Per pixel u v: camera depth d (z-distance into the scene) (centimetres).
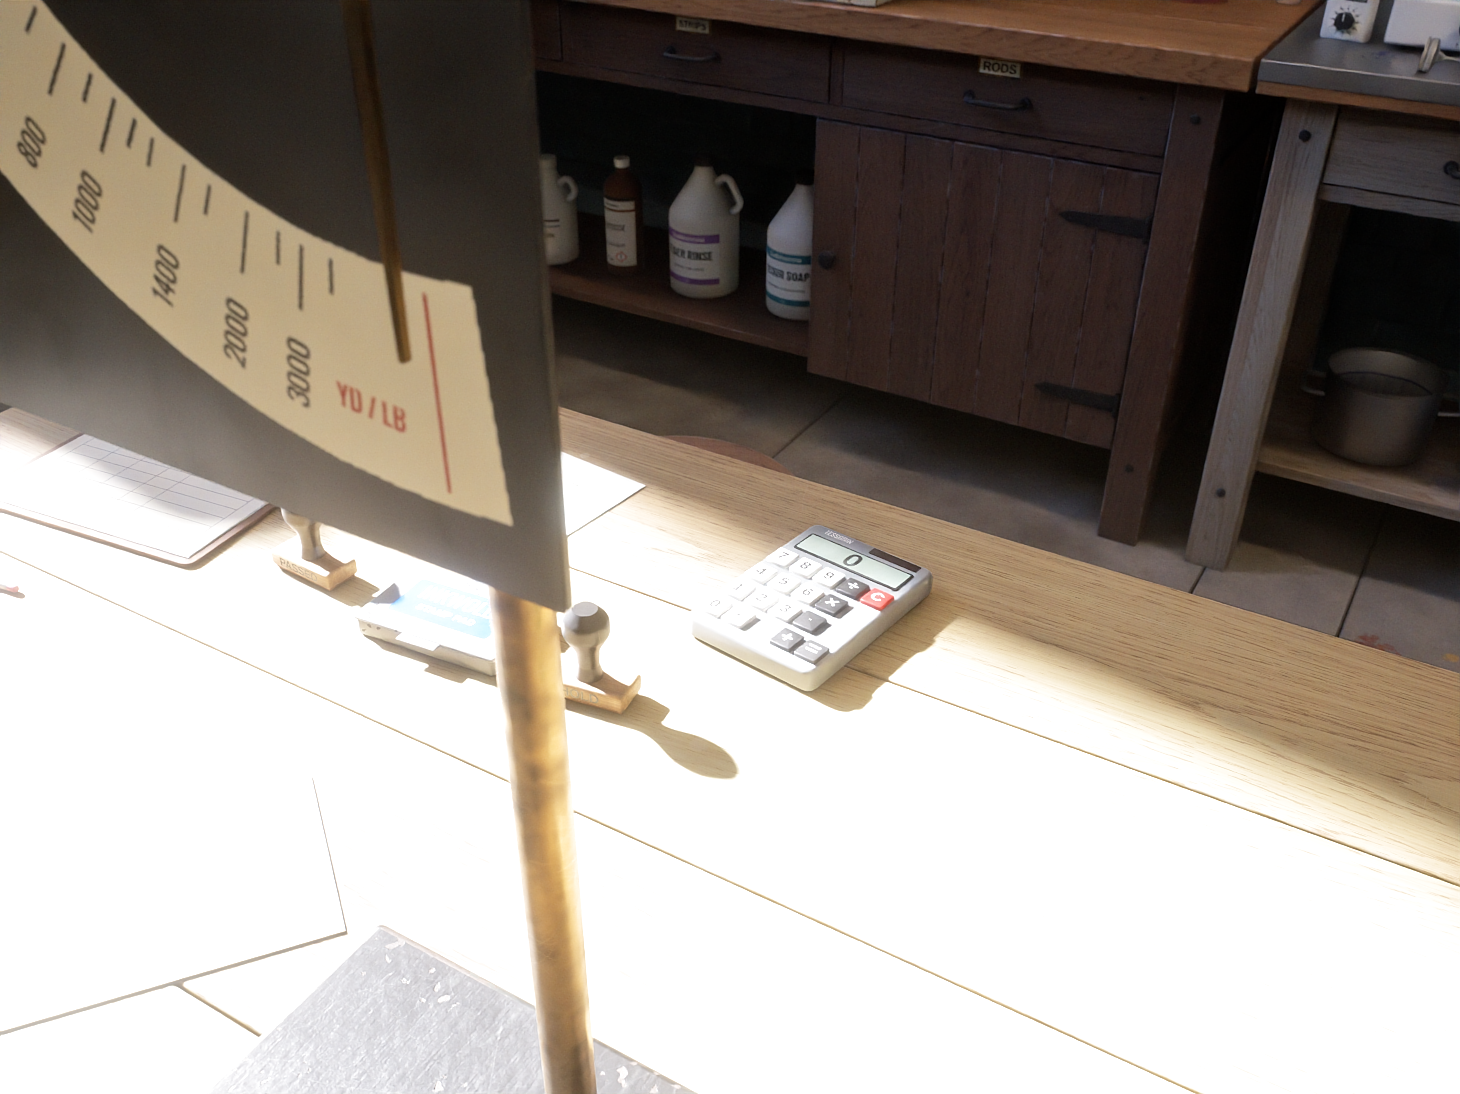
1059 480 275.5
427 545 40.5
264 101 35.2
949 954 69.0
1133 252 229.1
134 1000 66.5
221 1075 60.4
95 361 45.2
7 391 49.1
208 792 78.7
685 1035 64.9
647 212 351.0
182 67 36.2
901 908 71.5
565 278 312.5
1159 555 252.5
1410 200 203.4
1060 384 247.7
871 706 85.3
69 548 100.3
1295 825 76.8
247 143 36.3
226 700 85.7
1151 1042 64.6
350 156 34.5
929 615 93.4
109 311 43.4
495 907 71.5
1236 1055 64.0
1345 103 197.3
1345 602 240.0
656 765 80.7
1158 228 224.0
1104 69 212.6
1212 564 247.9
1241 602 239.9
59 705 85.2
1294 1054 64.1
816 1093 62.3
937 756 81.5
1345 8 207.9
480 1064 60.9
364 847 75.1
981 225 241.0
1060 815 77.3
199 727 83.5
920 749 82.0
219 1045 64.3
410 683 87.1
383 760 81.0
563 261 318.6
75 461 110.1
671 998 66.7
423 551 40.8
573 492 106.9
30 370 47.6
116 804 77.9
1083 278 235.8
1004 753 81.7
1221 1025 65.4
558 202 311.3
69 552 99.8
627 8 257.0
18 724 83.7
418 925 70.5
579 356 324.1
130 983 67.2
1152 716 84.5
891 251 252.8
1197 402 289.1
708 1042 64.5
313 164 35.4
